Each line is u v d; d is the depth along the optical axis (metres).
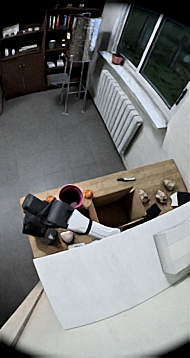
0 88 2.124
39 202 0.508
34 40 1.697
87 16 1.004
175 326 0.206
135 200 0.922
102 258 0.433
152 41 1.028
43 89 2.513
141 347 0.179
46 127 2.262
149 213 0.955
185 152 1.184
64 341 0.263
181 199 1.111
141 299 0.400
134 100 1.611
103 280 0.409
